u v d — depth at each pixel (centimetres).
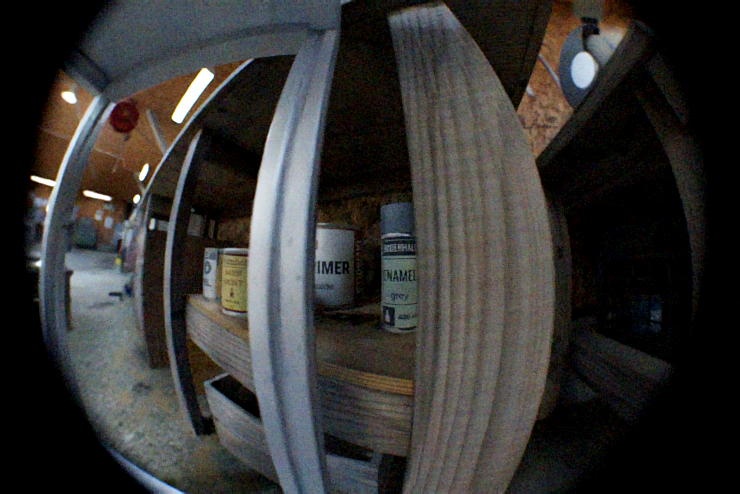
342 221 81.0
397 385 13.0
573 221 45.2
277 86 31.4
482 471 5.2
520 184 9.1
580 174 27.8
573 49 20.4
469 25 18.1
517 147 9.5
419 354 9.5
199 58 15.4
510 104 10.0
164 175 59.6
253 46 16.7
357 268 41.8
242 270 27.7
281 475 6.5
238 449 19.6
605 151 18.7
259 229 10.8
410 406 11.7
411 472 7.0
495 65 24.3
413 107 12.9
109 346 29.8
